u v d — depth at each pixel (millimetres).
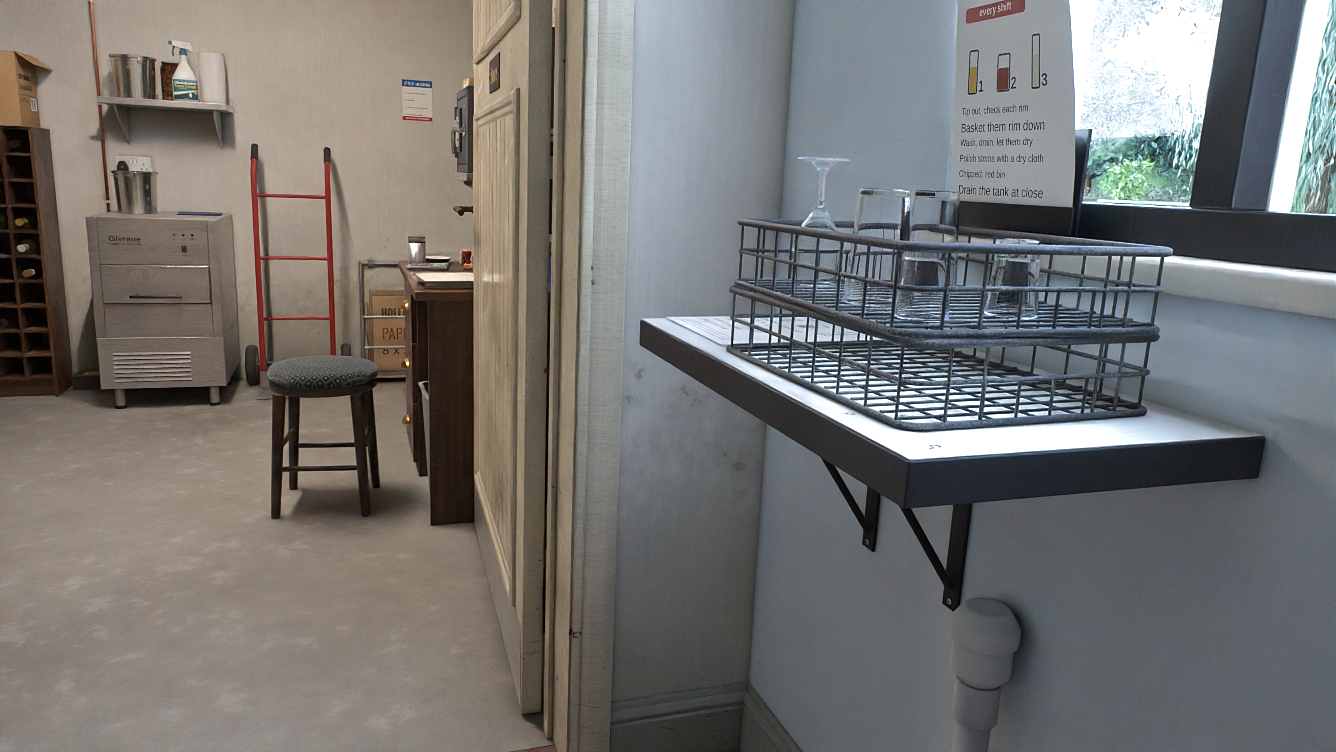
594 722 1686
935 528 1203
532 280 1701
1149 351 872
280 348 4726
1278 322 750
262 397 4337
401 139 4699
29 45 4113
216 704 1889
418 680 2009
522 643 1853
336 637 2177
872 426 735
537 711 1896
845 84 1389
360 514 2951
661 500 1654
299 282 4688
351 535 2780
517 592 1905
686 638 1734
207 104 4159
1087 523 952
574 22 1483
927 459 656
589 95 1446
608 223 1494
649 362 1590
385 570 2549
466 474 2883
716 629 1751
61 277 4312
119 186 4084
